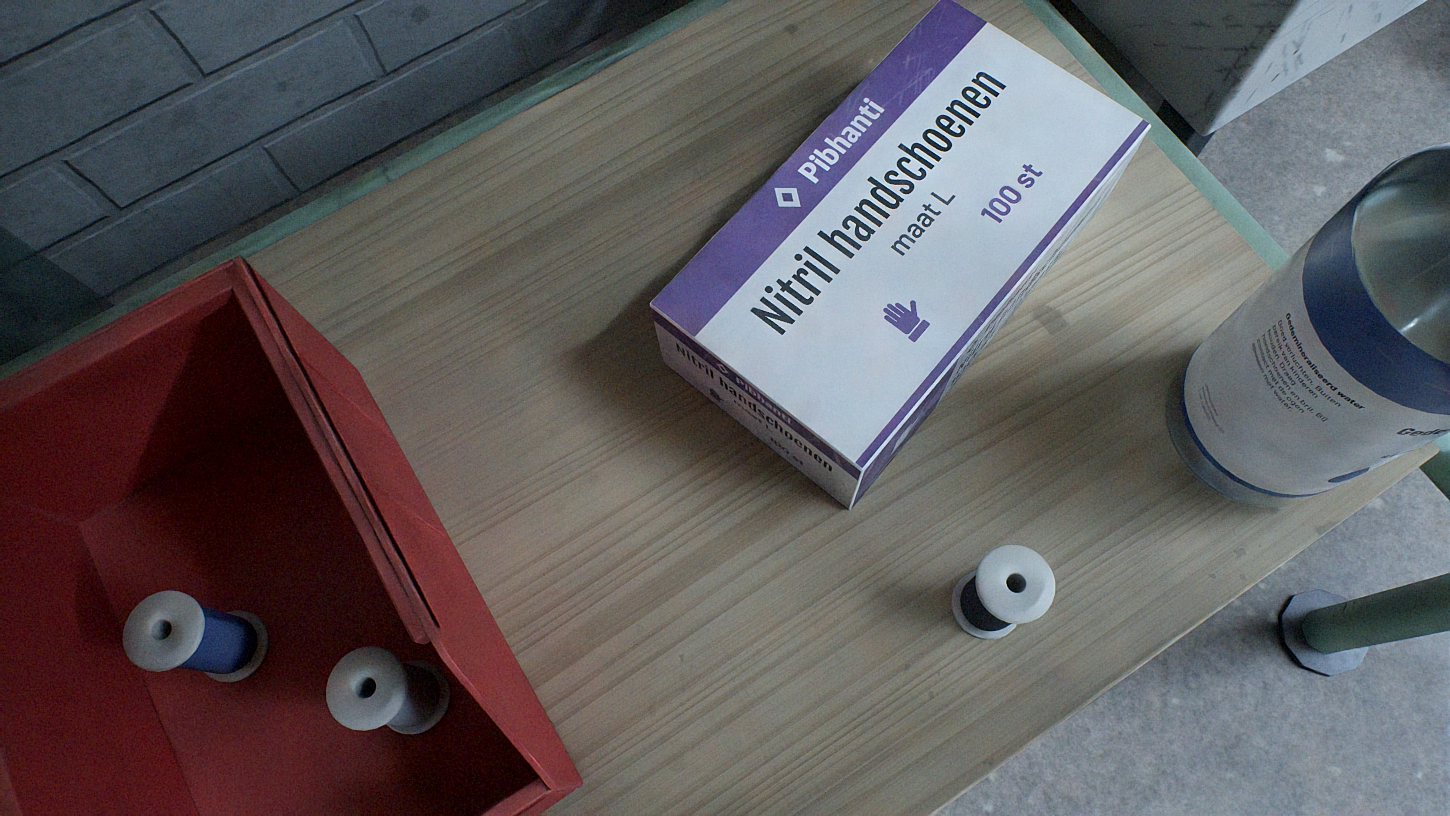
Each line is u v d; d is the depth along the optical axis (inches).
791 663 17.93
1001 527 18.68
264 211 32.54
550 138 21.83
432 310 20.48
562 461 19.32
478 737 17.36
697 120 21.91
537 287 20.61
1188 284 20.29
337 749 17.35
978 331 17.09
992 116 18.51
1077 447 19.17
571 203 21.27
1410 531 28.32
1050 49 22.33
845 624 18.14
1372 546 28.20
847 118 18.57
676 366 19.40
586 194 21.33
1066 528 18.65
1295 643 27.12
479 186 21.46
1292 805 25.97
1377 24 28.56
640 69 22.40
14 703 14.29
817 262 17.56
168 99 27.14
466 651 14.48
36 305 30.42
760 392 16.83
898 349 16.97
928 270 17.46
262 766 17.28
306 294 20.68
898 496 18.93
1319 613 26.71
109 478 18.19
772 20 22.78
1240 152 32.67
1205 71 26.71
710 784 17.27
